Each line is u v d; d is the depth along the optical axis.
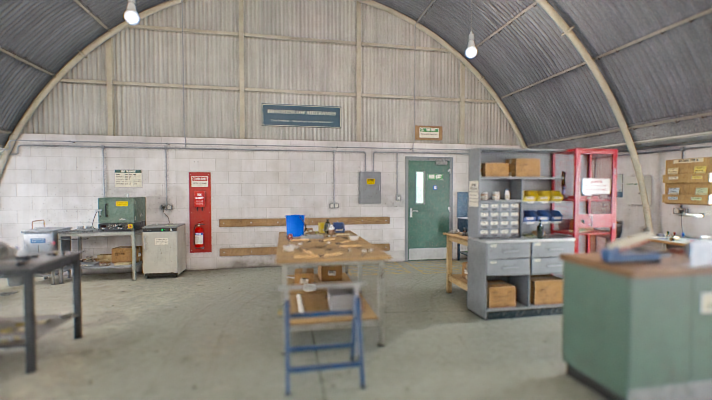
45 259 3.225
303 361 3.186
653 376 2.475
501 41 6.615
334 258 3.308
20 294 5.209
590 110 6.119
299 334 3.776
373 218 7.354
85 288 5.521
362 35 7.341
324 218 7.166
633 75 5.151
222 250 6.822
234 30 6.866
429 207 7.611
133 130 6.593
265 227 6.988
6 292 5.296
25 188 6.212
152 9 6.412
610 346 2.563
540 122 7.291
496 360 3.203
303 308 3.697
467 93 7.800
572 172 4.777
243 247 6.923
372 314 3.613
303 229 4.891
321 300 4.066
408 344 3.533
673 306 2.489
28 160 6.207
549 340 3.624
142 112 6.611
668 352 2.493
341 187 7.243
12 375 2.949
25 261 3.027
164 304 4.756
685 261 2.593
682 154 5.391
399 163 7.454
